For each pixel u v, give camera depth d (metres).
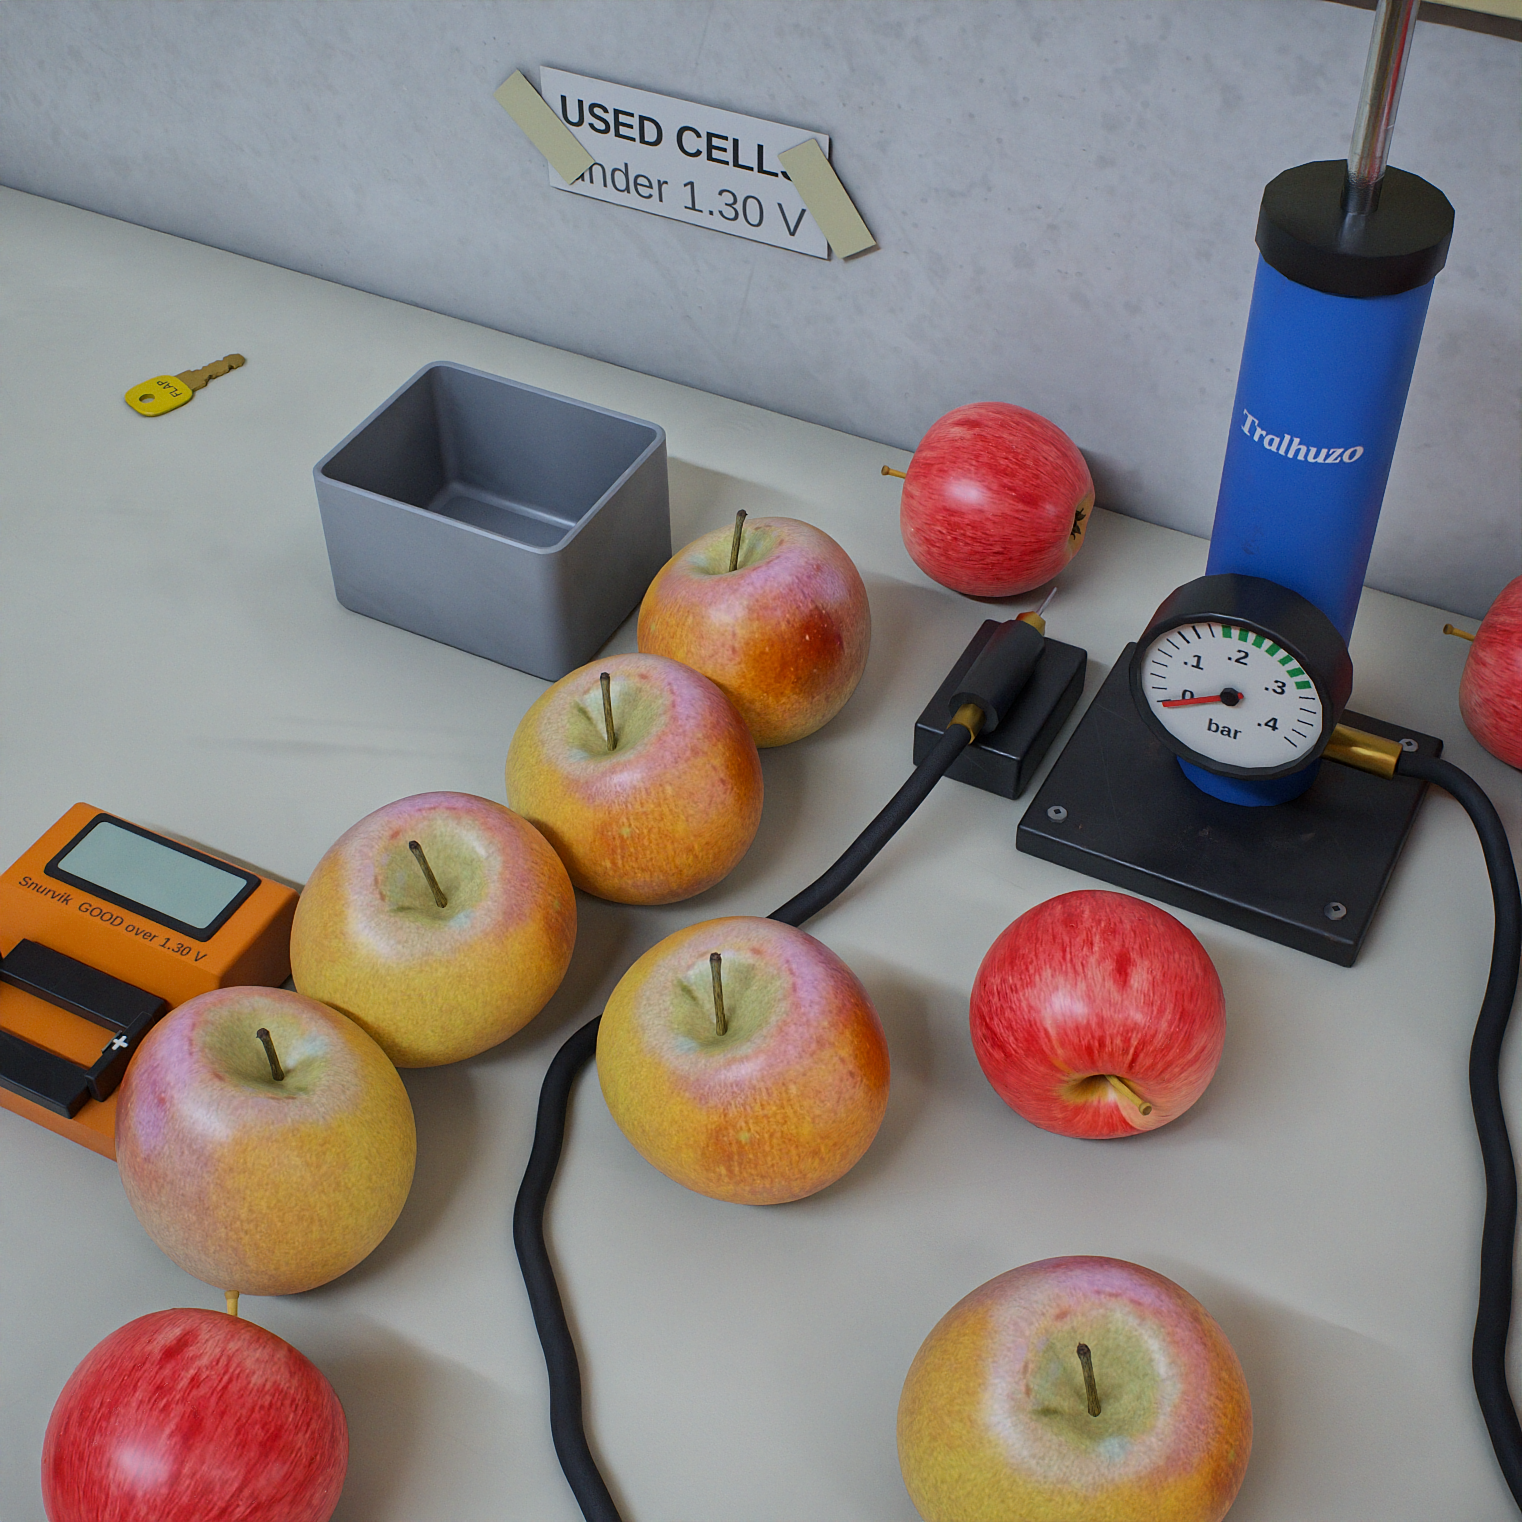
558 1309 0.568
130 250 0.958
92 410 0.872
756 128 0.783
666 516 0.775
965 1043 0.638
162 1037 0.555
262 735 0.735
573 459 0.787
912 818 0.704
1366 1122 0.616
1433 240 0.552
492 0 0.806
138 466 0.844
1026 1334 0.492
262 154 0.913
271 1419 0.491
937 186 0.766
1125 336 0.768
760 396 0.868
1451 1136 0.612
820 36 0.749
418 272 0.914
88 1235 0.594
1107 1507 0.479
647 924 0.672
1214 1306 0.574
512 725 0.737
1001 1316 0.497
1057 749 0.726
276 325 0.914
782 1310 0.575
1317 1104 0.620
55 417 0.869
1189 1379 0.487
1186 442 0.785
